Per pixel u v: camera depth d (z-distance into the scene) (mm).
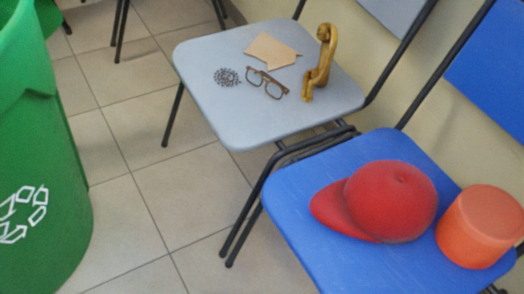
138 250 1312
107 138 1567
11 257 975
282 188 958
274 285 1281
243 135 1044
